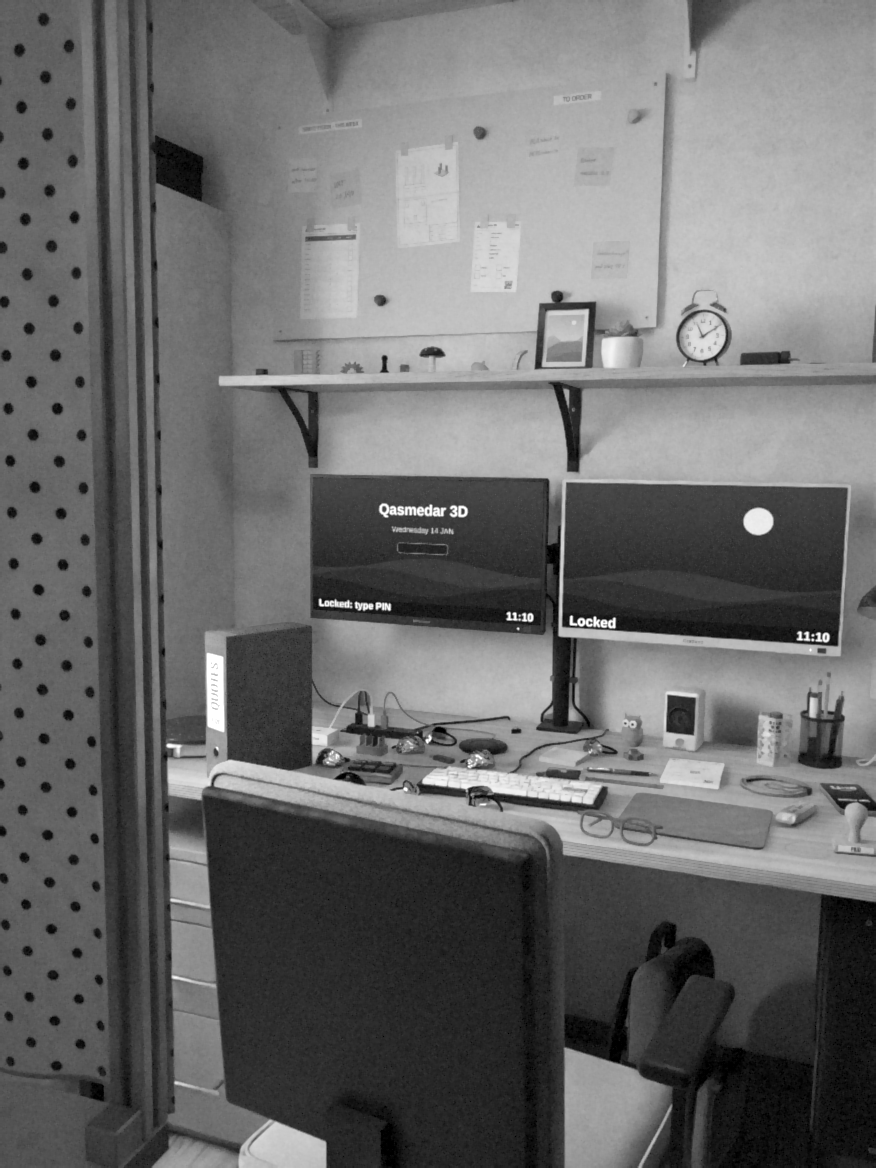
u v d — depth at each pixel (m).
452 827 1.014
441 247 2.259
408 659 2.412
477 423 2.287
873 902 1.506
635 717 2.106
